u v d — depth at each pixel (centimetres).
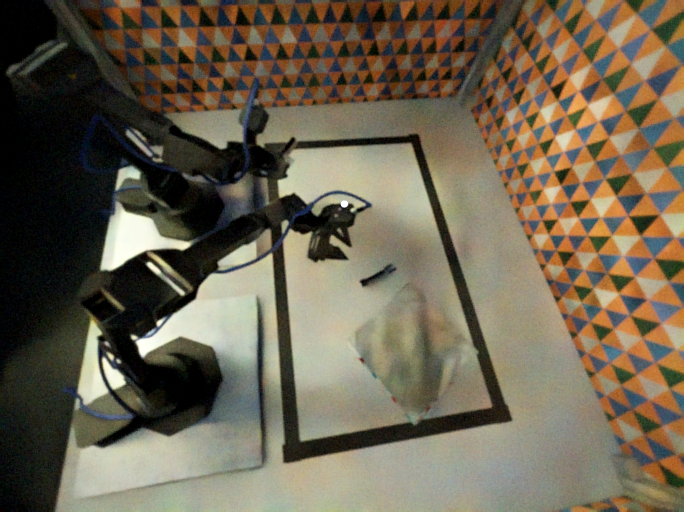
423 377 71.9
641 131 57.2
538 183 83.3
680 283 53.8
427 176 97.2
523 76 84.4
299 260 82.9
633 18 56.5
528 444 67.6
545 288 83.3
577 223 72.7
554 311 80.7
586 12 65.1
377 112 107.9
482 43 94.8
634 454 65.2
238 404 66.4
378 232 87.8
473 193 95.4
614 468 66.5
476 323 78.2
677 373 55.7
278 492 61.7
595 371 72.3
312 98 105.2
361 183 94.7
